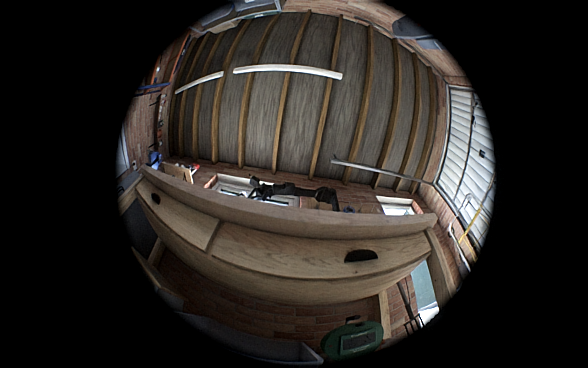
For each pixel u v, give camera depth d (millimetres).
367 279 244
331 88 1360
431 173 1630
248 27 722
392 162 1769
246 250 269
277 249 295
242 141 1566
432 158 1607
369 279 246
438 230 1071
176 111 1287
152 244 282
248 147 1701
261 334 215
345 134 1620
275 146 1572
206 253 227
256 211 316
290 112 1508
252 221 325
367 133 1600
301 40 1005
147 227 285
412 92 1213
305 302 393
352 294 340
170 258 371
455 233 666
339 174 1870
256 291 319
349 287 267
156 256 226
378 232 349
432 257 248
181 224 245
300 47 1073
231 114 1483
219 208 311
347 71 1232
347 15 523
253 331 221
